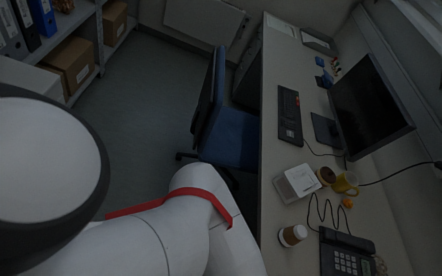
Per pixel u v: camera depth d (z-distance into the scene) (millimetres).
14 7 848
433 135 1026
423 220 982
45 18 1029
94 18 1468
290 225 862
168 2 2031
